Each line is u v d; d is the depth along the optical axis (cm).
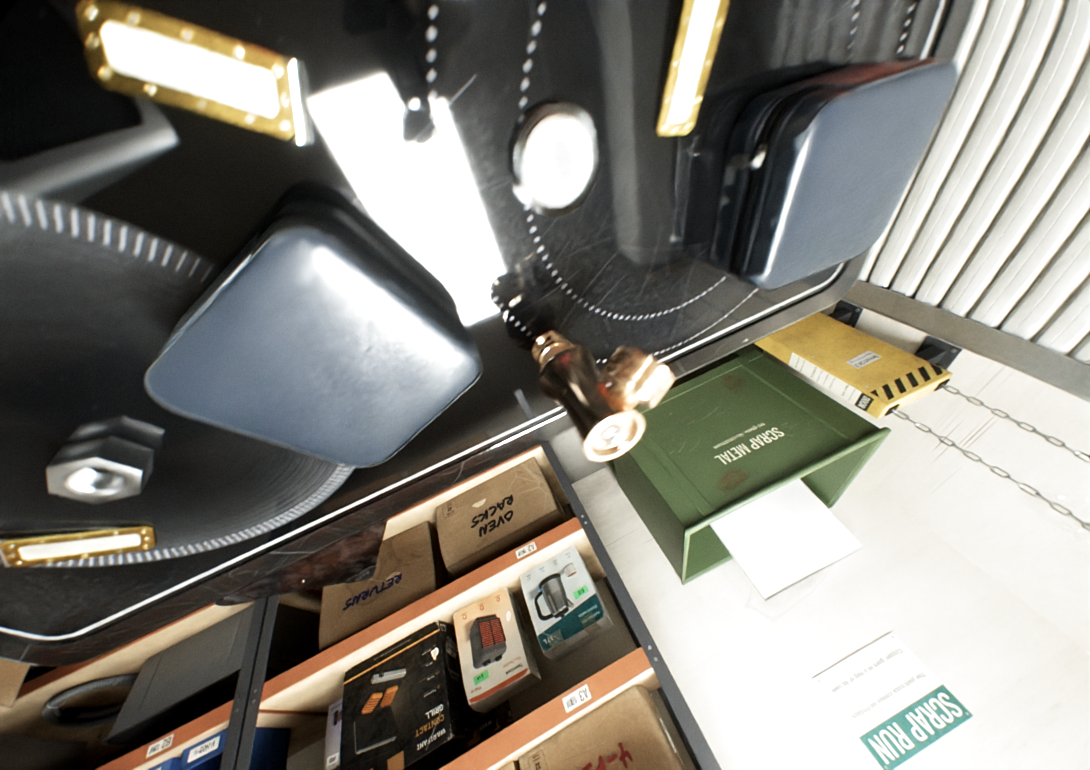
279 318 14.1
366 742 110.7
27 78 11.7
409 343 16.6
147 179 14.2
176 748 113.8
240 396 15.4
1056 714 118.1
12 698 115.8
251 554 28.1
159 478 21.7
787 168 19.4
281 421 16.8
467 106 16.2
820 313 147.4
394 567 148.6
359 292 14.5
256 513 25.9
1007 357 105.2
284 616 156.2
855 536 163.4
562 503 199.1
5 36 10.9
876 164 20.7
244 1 12.5
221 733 116.6
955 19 22.5
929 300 117.0
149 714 130.6
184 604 28.6
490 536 140.9
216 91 13.2
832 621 145.6
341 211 16.8
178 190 14.7
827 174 19.8
